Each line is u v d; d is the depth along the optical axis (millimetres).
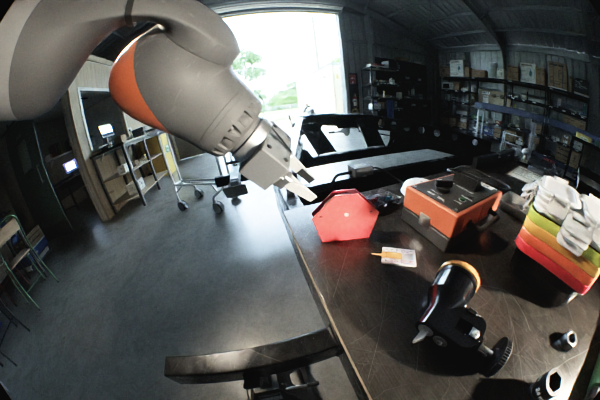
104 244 1402
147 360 544
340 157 1531
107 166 1980
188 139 199
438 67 5195
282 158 237
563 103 1524
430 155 2677
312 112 2282
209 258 1196
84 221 1996
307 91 10536
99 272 1039
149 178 2831
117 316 725
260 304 870
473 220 295
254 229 1453
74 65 65
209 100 170
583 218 74
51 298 660
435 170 1136
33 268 829
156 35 109
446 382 123
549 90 1699
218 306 862
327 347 313
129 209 2130
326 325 395
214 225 1559
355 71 4877
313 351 308
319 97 9156
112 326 657
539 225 149
